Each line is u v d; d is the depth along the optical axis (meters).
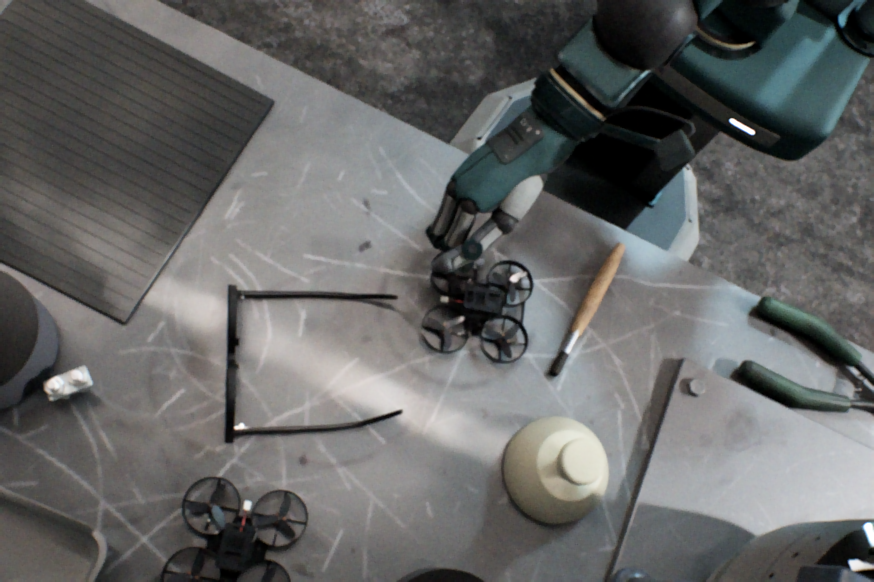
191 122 0.741
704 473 0.731
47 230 0.685
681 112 1.326
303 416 0.686
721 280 0.811
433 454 0.699
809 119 0.971
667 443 0.733
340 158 0.766
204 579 0.632
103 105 0.729
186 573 0.620
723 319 0.798
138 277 0.689
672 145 0.577
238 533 0.618
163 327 0.685
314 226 0.740
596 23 0.595
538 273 0.772
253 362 0.691
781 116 0.966
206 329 0.692
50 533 0.619
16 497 0.592
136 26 0.765
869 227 1.985
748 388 0.780
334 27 1.849
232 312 0.652
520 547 0.690
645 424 0.747
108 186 0.707
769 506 0.735
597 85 0.589
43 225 0.686
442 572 0.614
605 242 0.797
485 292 0.719
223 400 0.677
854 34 1.019
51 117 0.716
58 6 0.750
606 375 0.754
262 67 0.779
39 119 0.712
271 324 0.705
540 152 0.606
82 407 0.653
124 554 0.626
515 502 0.694
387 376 0.711
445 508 0.687
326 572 0.652
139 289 0.686
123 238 0.696
